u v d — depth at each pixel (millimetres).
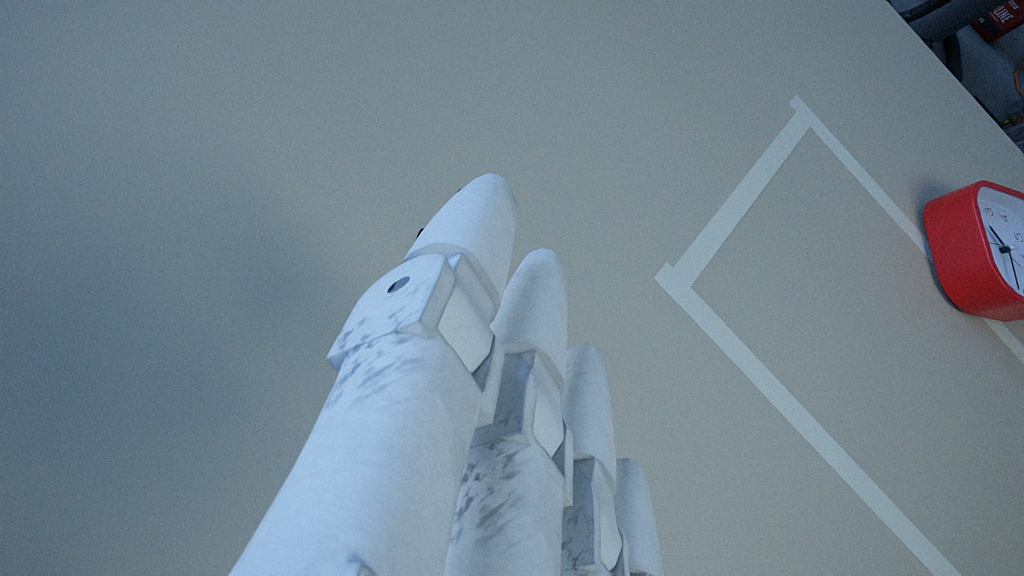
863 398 364
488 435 60
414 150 295
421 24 324
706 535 288
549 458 60
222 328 233
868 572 320
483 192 77
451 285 54
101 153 237
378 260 268
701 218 360
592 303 307
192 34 269
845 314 383
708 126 392
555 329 81
